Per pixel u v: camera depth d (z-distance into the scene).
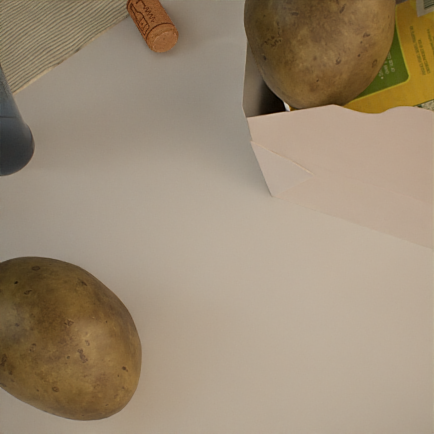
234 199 0.532
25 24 0.614
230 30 0.603
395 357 0.474
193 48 0.596
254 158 0.547
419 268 0.501
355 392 0.465
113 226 0.527
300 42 0.391
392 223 0.497
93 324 0.427
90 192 0.541
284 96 0.411
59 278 0.434
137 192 0.539
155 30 0.578
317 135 0.434
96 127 0.567
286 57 0.396
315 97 0.403
